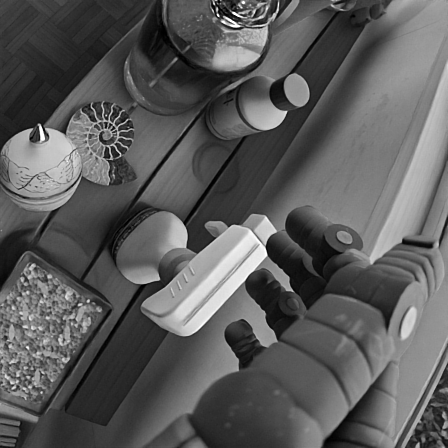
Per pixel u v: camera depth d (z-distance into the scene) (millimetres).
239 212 434
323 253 97
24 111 731
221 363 338
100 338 359
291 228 106
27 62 713
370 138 374
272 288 128
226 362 333
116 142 331
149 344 392
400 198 262
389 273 59
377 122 381
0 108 698
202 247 413
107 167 330
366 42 553
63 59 760
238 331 127
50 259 316
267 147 444
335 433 53
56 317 298
